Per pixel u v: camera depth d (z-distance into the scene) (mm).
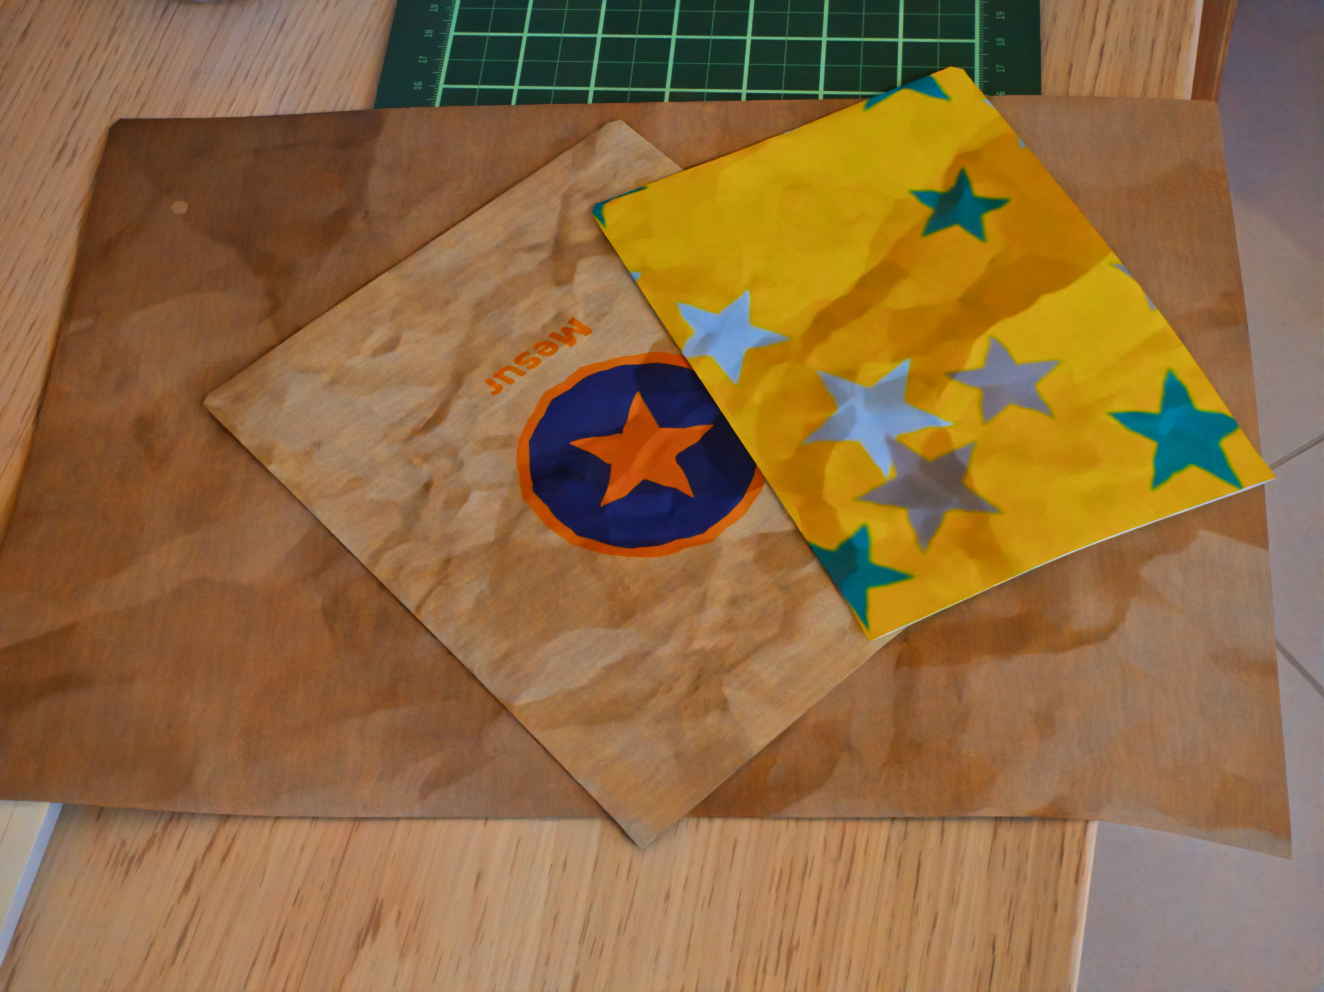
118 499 660
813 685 607
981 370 665
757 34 759
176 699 615
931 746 596
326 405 673
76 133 755
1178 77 740
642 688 610
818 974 564
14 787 597
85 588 637
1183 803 594
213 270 712
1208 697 614
